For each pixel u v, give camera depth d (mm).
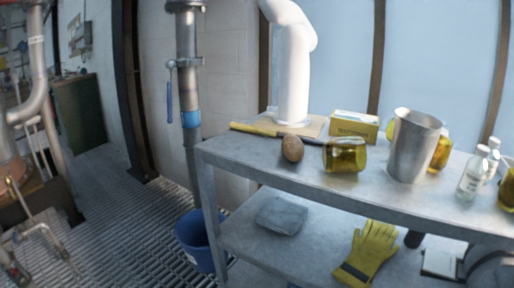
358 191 419
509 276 318
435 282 462
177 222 1041
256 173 515
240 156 556
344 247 673
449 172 454
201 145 609
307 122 720
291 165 518
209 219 694
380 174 471
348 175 474
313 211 855
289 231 736
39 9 493
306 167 509
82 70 1997
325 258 638
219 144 616
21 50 897
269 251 677
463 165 479
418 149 387
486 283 377
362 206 398
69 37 2604
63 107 1868
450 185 403
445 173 452
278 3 603
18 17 7317
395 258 593
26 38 8359
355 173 480
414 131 381
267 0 607
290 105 695
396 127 428
